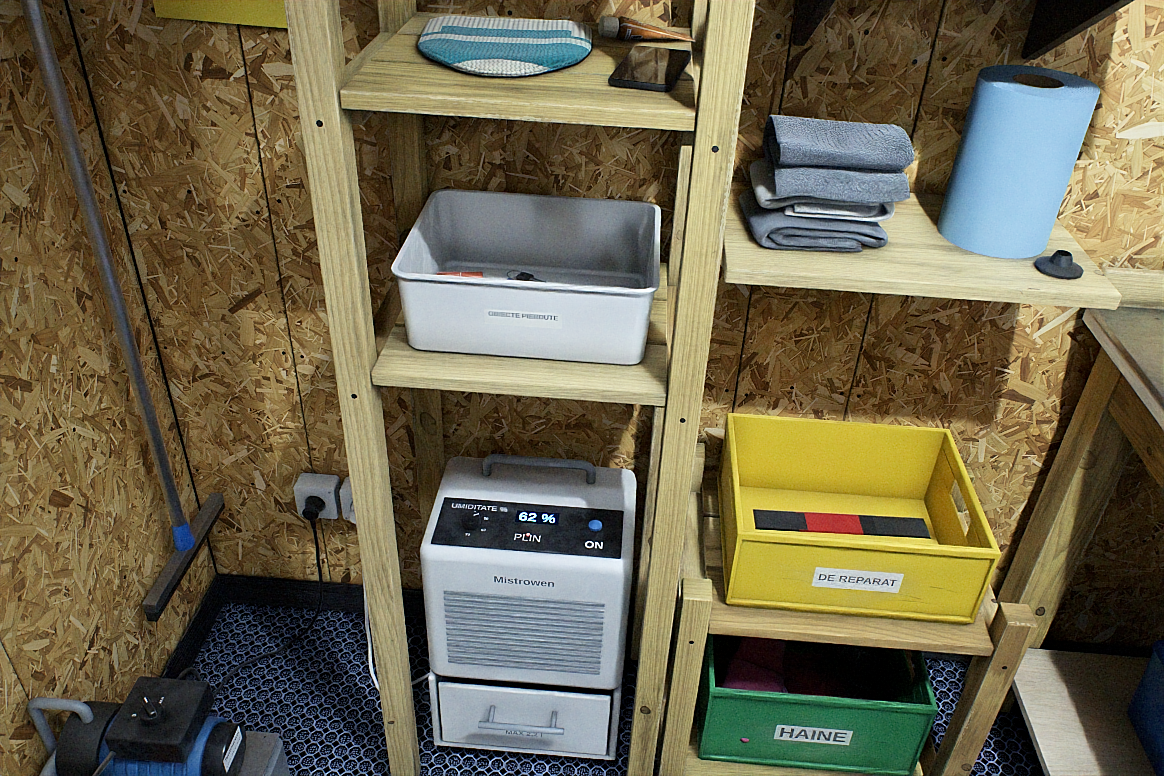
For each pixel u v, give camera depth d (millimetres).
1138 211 1416
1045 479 1715
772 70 1335
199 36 1362
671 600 1373
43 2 1297
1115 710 1669
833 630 1407
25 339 1311
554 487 1576
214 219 1529
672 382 1155
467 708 1650
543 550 1447
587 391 1178
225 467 1834
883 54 1313
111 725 1322
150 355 1660
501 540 1461
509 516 1508
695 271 1067
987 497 1748
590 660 1558
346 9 1327
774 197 1214
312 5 929
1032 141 1155
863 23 1291
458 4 1313
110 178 1493
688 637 1415
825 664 1751
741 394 1654
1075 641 1948
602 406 1689
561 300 1164
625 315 1171
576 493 1566
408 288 1169
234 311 1627
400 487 1833
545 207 1381
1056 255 1206
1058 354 1565
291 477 1837
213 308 1626
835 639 1405
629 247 1405
